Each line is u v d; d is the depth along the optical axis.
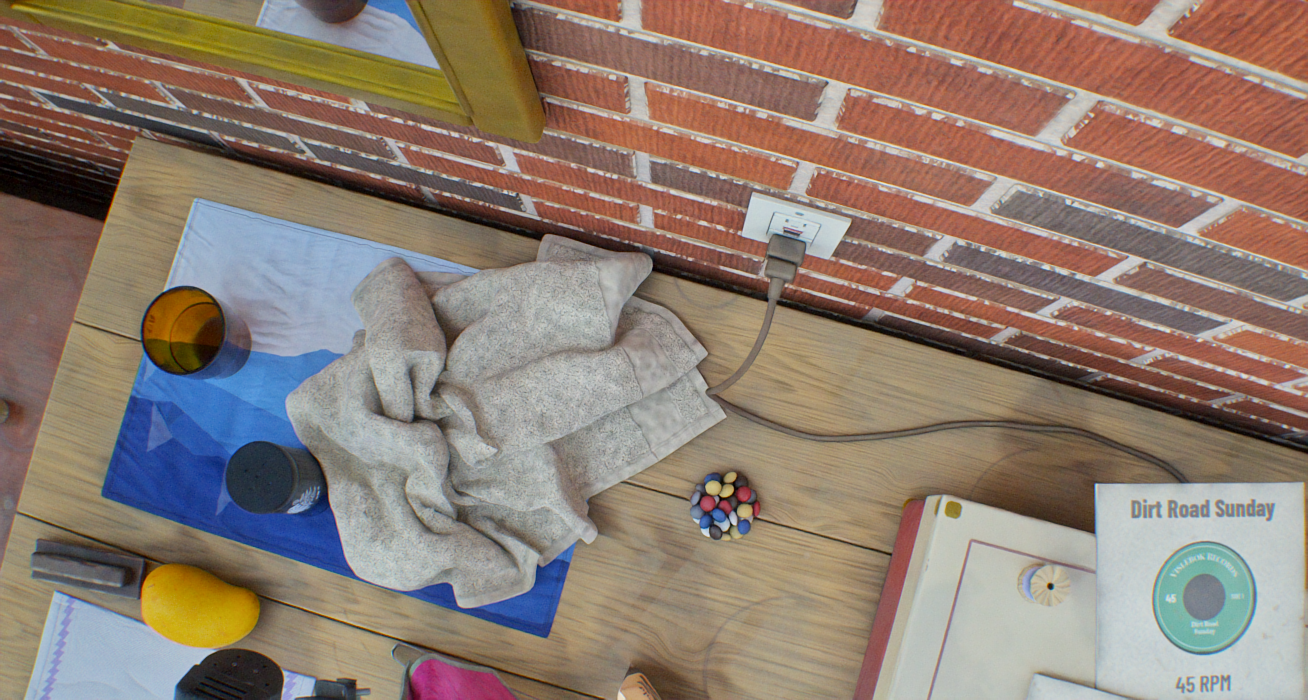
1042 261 0.786
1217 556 0.909
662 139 0.757
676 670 1.064
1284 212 0.573
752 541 1.079
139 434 1.090
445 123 0.854
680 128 0.737
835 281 1.013
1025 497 1.085
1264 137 0.500
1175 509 0.914
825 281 1.019
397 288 1.070
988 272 0.850
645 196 0.908
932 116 0.597
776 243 0.883
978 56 0.513
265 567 1.075
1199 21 0.424
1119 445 1.085
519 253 1.115
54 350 1.344
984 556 0.914
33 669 1.058
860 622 1.069
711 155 0.762
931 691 0.899
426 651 1.065
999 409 1.096
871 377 1.099
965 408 1.096
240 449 0.954
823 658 1.065
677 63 0.623
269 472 0.952
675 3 0.548
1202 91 0.478
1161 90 0.489
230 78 0.890
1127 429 1.093
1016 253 0.785
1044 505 1.084
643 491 1.085
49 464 1.087
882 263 0.907
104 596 1.070
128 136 1.218
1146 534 0.911
